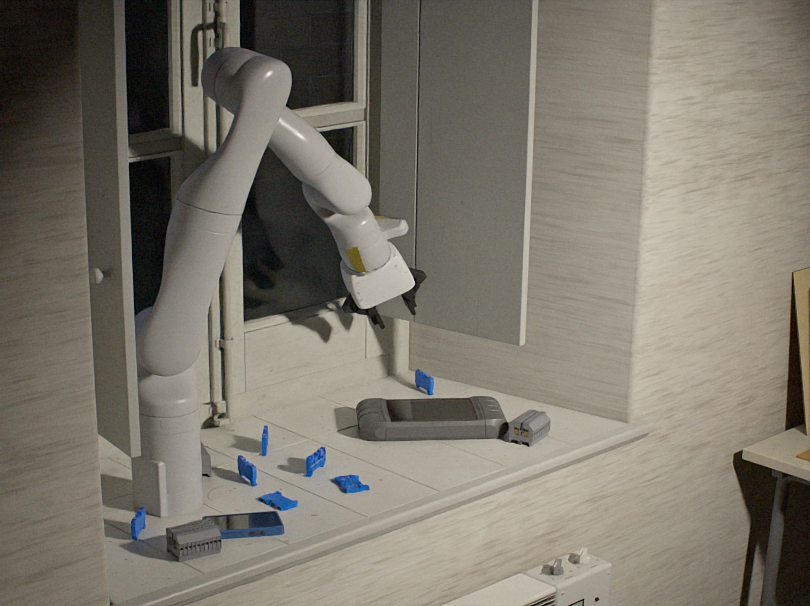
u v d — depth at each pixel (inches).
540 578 104.93
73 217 77.31
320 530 94.56
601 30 104.35
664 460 115.26
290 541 93.09
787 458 118.02
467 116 106.40
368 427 107.34
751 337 118.52
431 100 107.67
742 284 115.93
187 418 94.51
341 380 116.84
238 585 90.19
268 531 93.64
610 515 112.69
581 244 109.73
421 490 100.22
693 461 117.77
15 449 78.54
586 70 105.81
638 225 106.81
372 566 97.86
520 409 113.64
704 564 122.69
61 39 74.18
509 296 108.43
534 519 107.10
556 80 107.31
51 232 76.70
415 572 100.62
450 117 107.18
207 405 109.17
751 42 109.24
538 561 108.64
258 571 90.30
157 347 91.79
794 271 120.10
